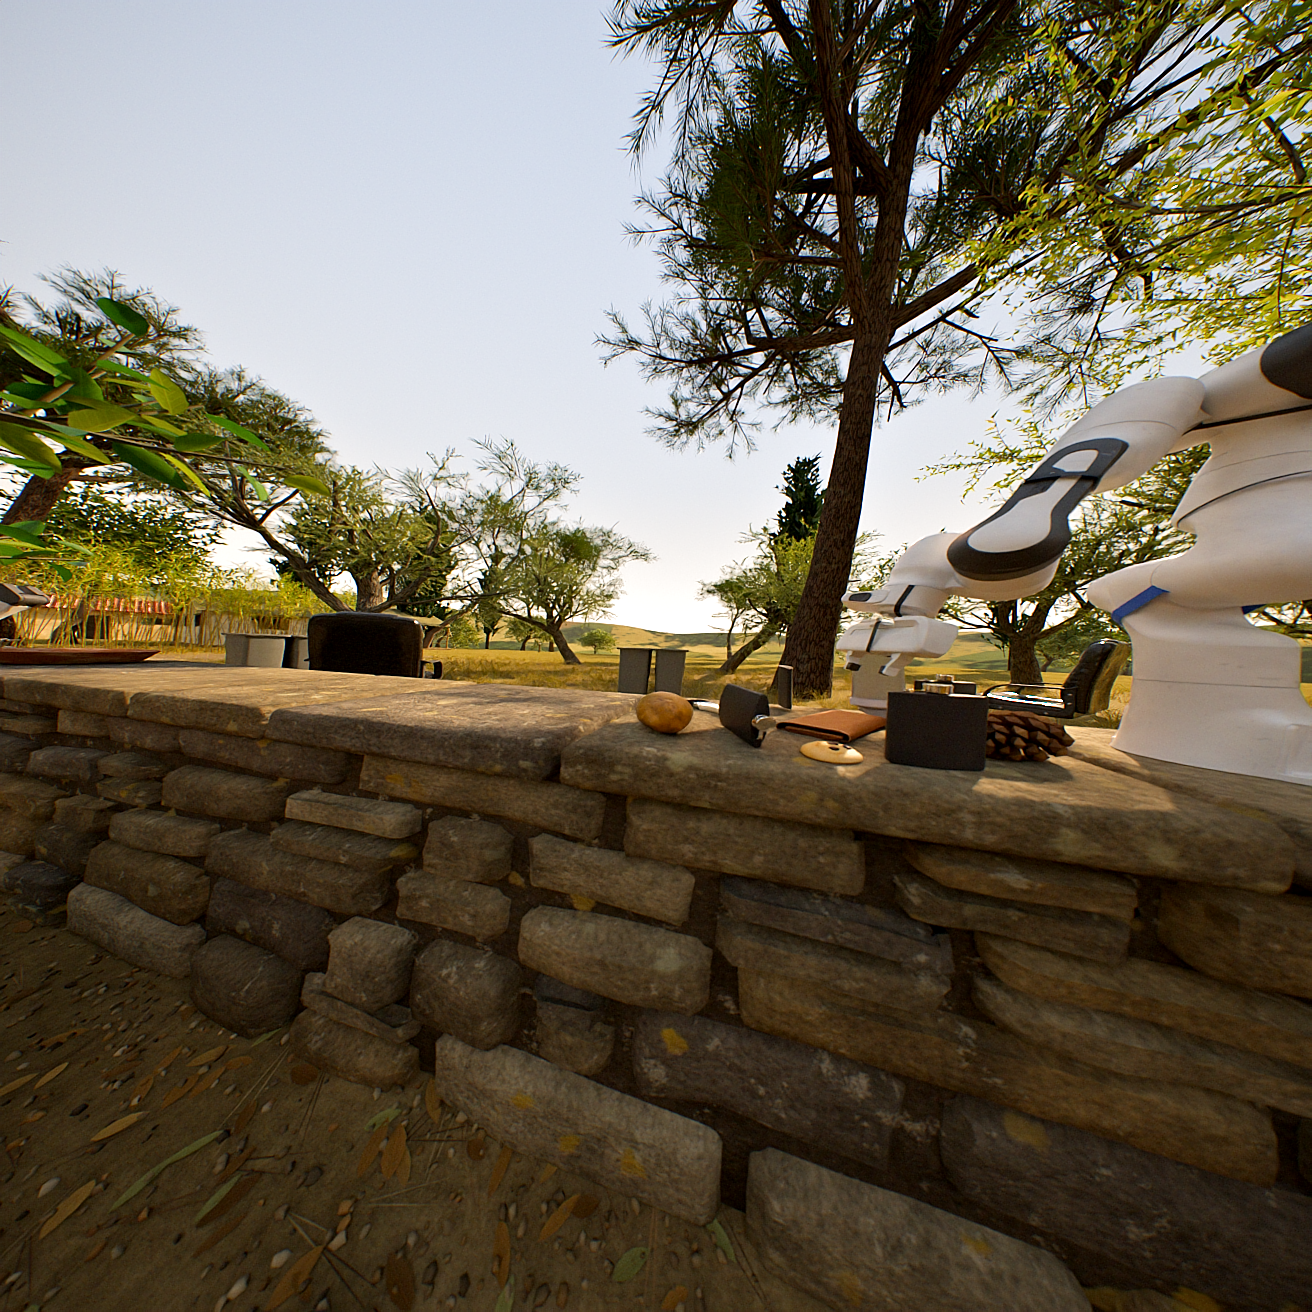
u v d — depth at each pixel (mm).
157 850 610
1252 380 380
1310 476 377
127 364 8624
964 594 504
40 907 712
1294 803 300
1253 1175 256
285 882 515
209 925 577
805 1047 360
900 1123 338
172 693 623
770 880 353
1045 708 1961
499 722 491
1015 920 302
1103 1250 283
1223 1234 267
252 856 536
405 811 492
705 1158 365
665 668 2636
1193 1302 282
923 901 322
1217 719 394
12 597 1402
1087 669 1836
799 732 487
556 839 442
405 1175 388
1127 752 451
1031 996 304
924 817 302
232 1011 517
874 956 339
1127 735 458
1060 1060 299
